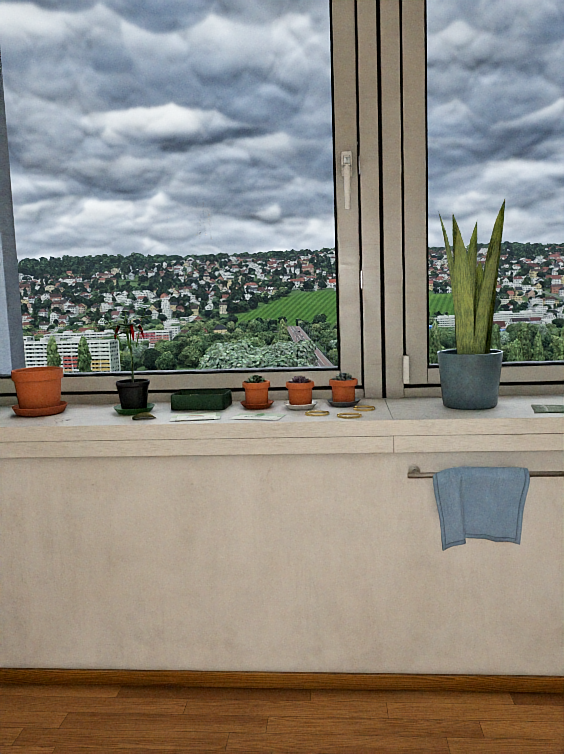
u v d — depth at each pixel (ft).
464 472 5.391
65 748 5.208
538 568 5.612
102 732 5.384
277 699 5.737
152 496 5.814
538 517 5.560
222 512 5.779
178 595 5.905
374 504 5.661
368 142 6.316
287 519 5.739
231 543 5.807
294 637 5.864
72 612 6.008
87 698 5.845
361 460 5.624
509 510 5.400
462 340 5.839
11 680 6.097
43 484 5.883
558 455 5.484
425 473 5.447
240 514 5.768
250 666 5.931
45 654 6.080
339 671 5.868
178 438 5.663
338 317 6.567
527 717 5.387
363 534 5.700
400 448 5.518
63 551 5.944
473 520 5.477
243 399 6.715
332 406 6.211
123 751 5.151
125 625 5.982
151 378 6.770
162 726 5.432
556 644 5.679
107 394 6.826
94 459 5.816
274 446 5.604
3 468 5.895
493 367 5.755
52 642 6.060
